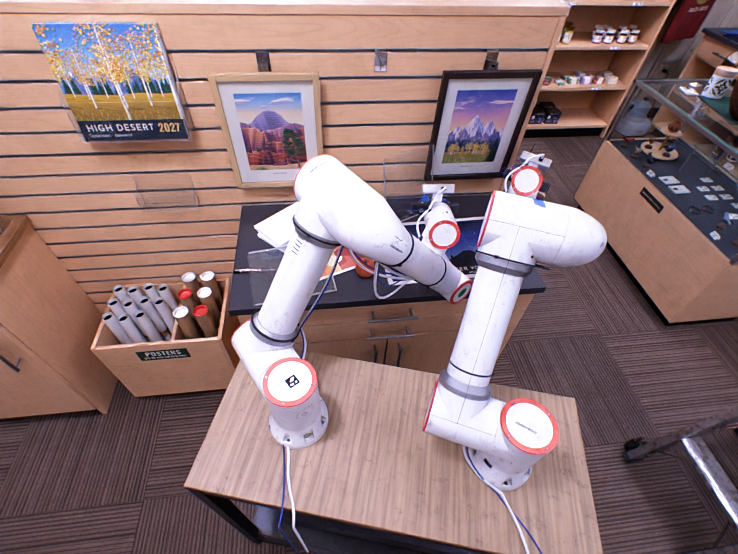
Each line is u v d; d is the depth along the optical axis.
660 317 2.366
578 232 0.698
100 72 1.085
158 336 1.713
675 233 2.172
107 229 1.526
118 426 1.831
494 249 0.741
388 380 1.078
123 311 1.672
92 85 1.103
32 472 1.689
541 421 0.798
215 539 1.555
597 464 1.798
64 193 1.401
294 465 0.925
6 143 1.233
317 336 1.371
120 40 1.041
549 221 0.706
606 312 2.386
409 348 1.511
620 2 2.937
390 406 1.029
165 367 1.690
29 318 1.425
